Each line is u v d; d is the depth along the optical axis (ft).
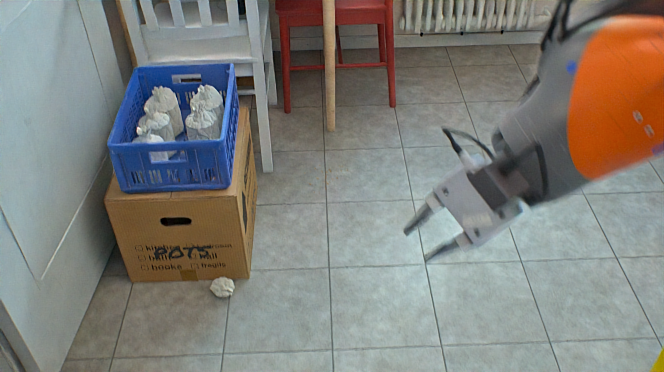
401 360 5.566
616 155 1.865
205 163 5.447
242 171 6.032
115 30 8.056
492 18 9.191
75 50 5.649
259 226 6.879
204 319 5.936
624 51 1.779
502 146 2.013
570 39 1.965
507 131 2.016
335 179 7.467
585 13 2.051
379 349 5.656
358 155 7.812
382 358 5.584
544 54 2.099
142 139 5.457
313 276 6.322
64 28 5.433
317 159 7.763
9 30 4.578
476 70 9.328
